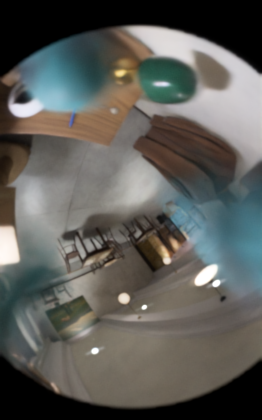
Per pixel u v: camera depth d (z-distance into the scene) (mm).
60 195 1584
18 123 155
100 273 5496
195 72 73
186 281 3315
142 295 5006
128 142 1591
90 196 2066
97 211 2580
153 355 927
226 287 1487
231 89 109
